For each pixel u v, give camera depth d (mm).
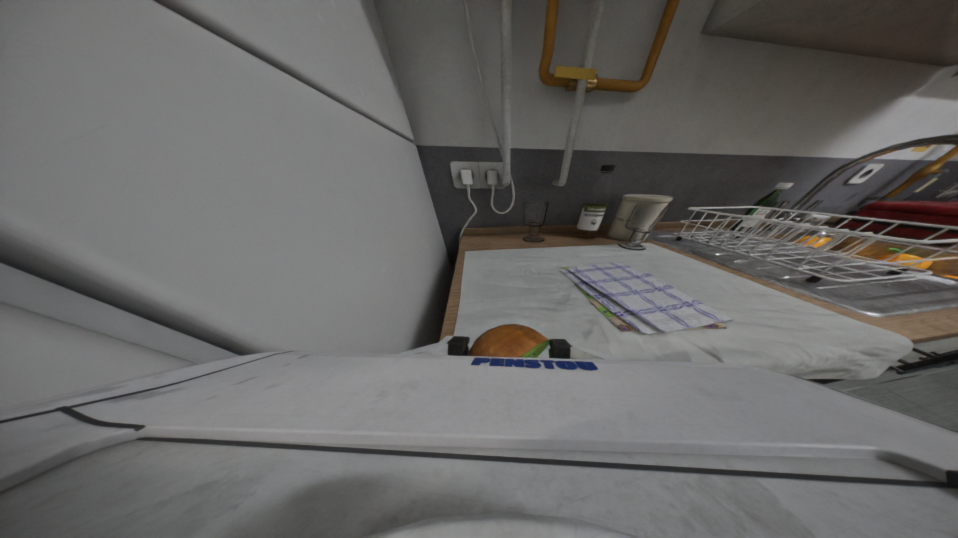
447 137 444
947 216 528
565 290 317
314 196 140
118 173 64
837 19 347
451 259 703
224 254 88
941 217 534
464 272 375
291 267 117
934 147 661
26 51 52
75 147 57
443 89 388
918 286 345
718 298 299
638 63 402
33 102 52
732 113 495
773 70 444
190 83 83
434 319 401
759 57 424
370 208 211
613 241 567
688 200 669
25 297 54
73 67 58
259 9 116
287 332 111
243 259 94
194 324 80
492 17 334
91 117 60
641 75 417
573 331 233
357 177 194
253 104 107
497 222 622
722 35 387
